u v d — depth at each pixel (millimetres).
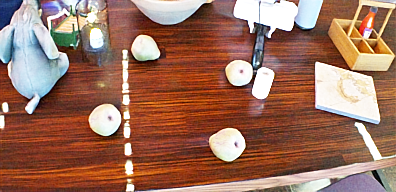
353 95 965
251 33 1160
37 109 836
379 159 824
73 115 835
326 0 1418
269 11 1078
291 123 885
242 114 892
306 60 1085
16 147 747
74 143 776
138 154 775
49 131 792
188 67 1002
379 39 1120
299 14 1178
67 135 790
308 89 986
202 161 778
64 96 877
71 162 739
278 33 1179
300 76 1024
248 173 766
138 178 731
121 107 869
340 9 1376
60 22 1049
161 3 1010
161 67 991
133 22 1143
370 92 984
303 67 1057
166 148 794
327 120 905
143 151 782
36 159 732
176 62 1013
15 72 792
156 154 780
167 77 964
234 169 771
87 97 882
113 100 884
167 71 982
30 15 767
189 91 933
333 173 816
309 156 814
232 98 929
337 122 903
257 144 827
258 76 898
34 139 770
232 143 740
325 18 1300
